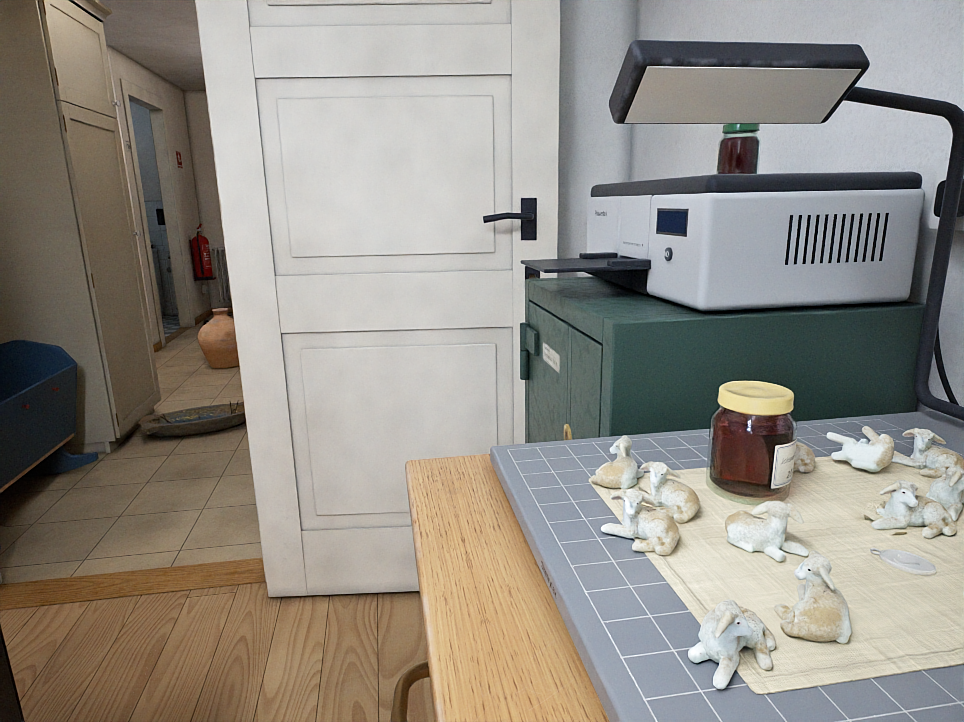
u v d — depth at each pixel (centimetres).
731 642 32.1
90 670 156.7
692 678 32.2
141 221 491.7
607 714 31.9
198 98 628.2
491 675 35.7
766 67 53.5
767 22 113.8
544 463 59.0
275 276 159.8
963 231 78.4
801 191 75.9
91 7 290.5
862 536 45.0
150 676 154.3
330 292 161.4
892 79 87.5
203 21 144.4
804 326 79.0
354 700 145.5
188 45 452.6
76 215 270.2
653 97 54.9
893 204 77.9
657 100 55.3
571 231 179.9
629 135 175.7
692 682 32.0
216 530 223.4
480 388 169.7
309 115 150.5
